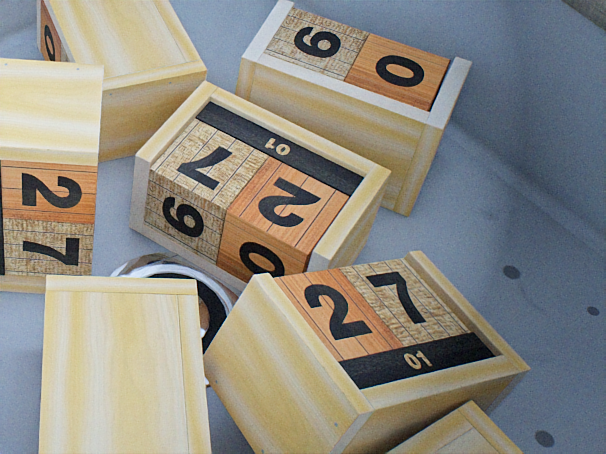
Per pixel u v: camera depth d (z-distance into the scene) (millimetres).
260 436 487
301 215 571
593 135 618
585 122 620
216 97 627
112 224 640
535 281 619
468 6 660
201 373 496
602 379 575
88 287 529
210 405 557
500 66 656
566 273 623
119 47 657
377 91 615
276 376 478
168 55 653
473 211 655
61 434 473
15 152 520
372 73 626
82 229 566
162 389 489
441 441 475
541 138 649
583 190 637
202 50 755
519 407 562
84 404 483
